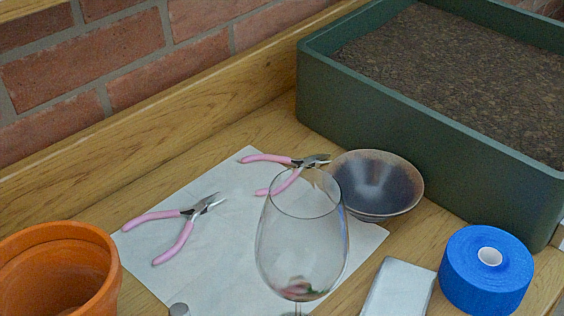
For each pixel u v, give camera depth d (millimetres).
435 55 845
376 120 738
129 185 755
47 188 665
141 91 787
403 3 939
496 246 625
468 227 646
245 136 836
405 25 913
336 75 749
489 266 605
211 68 788
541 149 691
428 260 674
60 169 666
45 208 677
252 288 637
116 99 762
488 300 594
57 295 595
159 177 768
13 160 692
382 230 705
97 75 722
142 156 753
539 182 612
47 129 706
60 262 578
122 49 731
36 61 653
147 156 759
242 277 648
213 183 760
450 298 628
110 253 544
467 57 848
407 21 923
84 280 593
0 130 663
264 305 621
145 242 683
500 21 893
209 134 832
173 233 694
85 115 737
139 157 750
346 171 730
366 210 715
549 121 734
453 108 749
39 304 583
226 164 789
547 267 671
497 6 884
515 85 789
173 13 763
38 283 575
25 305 567
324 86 777
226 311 615
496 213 676
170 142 779
